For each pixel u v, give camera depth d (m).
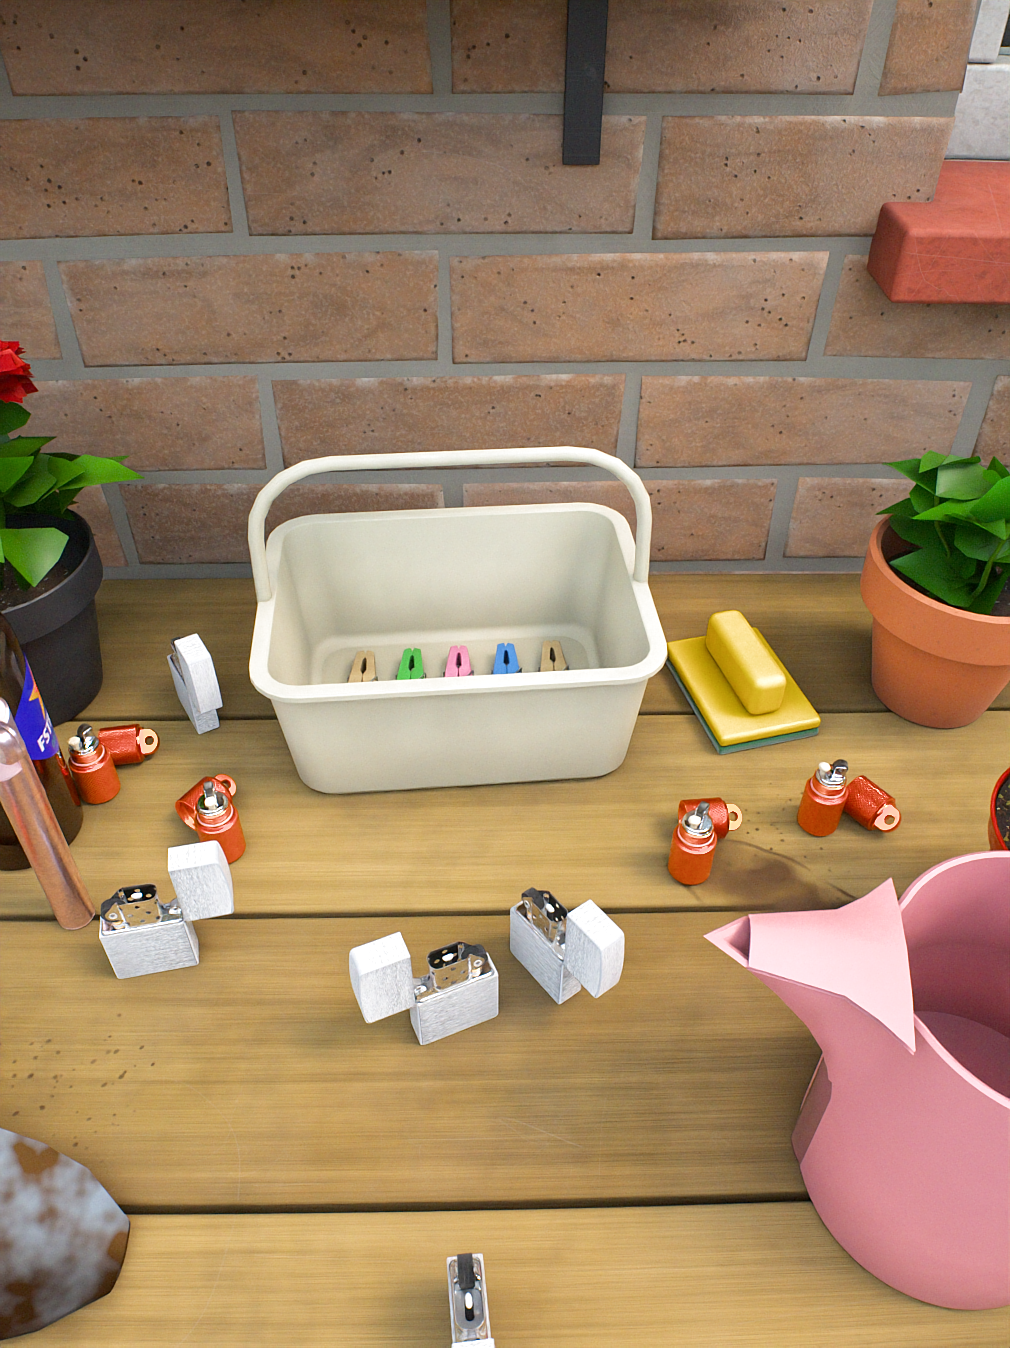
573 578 0.659
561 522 0.635
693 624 0.693
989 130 0.633
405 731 0.540
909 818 0.569
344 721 0.530
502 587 0.659
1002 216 0.561
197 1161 0.426
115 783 0.571
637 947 0.506
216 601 0.708
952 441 0.680
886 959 0.332
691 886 0.534
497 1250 0.402
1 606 0.577
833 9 0.513
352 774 0.562
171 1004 0.481
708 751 0.606
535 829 0.561
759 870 0.541
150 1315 0.383
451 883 0.534
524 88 0.534
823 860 0.547
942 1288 0.374
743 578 0.732
